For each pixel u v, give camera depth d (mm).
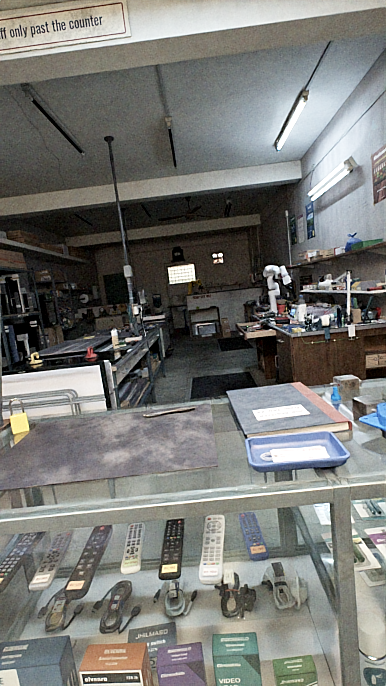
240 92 3127
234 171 5116
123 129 3554
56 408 2299
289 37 2121
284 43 2169
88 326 9165
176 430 787
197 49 2131
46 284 7385
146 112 3279
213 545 763
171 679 648
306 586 899
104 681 661
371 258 3338
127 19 1979
